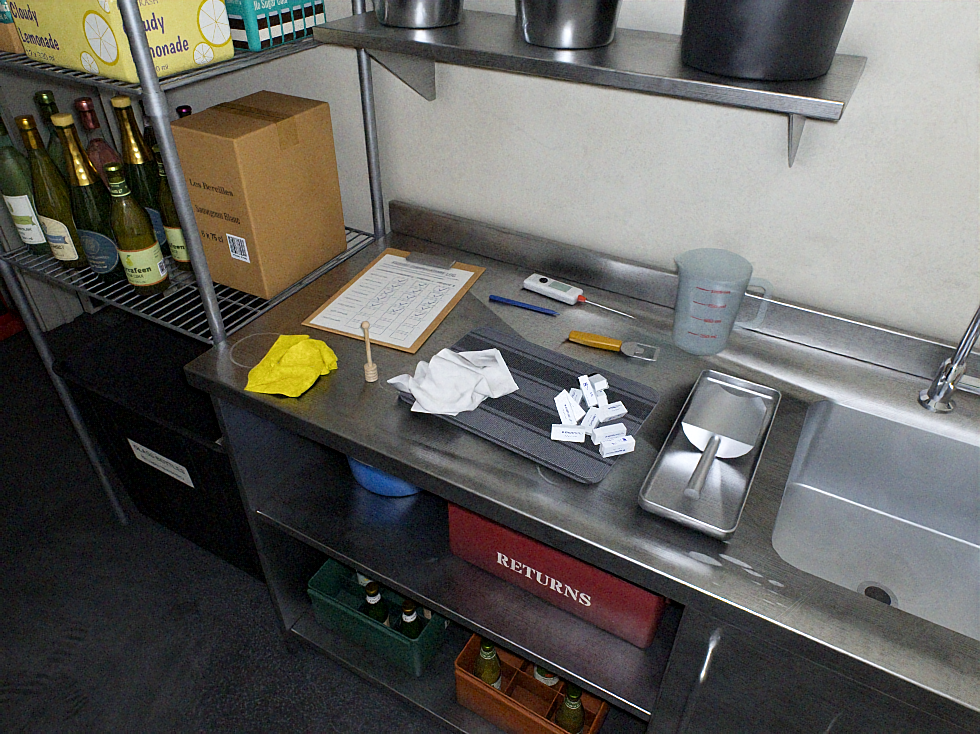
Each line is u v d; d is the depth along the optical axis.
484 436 0.996
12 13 1.036
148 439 1.576
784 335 1.203
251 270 1.303
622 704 1.082
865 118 0.992
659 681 1.101
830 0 0.782
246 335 1.201
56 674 1.637
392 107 1.387
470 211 1.427
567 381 1.101
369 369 1.085
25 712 1.564
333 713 1.570
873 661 0.728
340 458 1.495
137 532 1.977
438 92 1.316
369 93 1.352
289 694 1.604
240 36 1.127
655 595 1.055
